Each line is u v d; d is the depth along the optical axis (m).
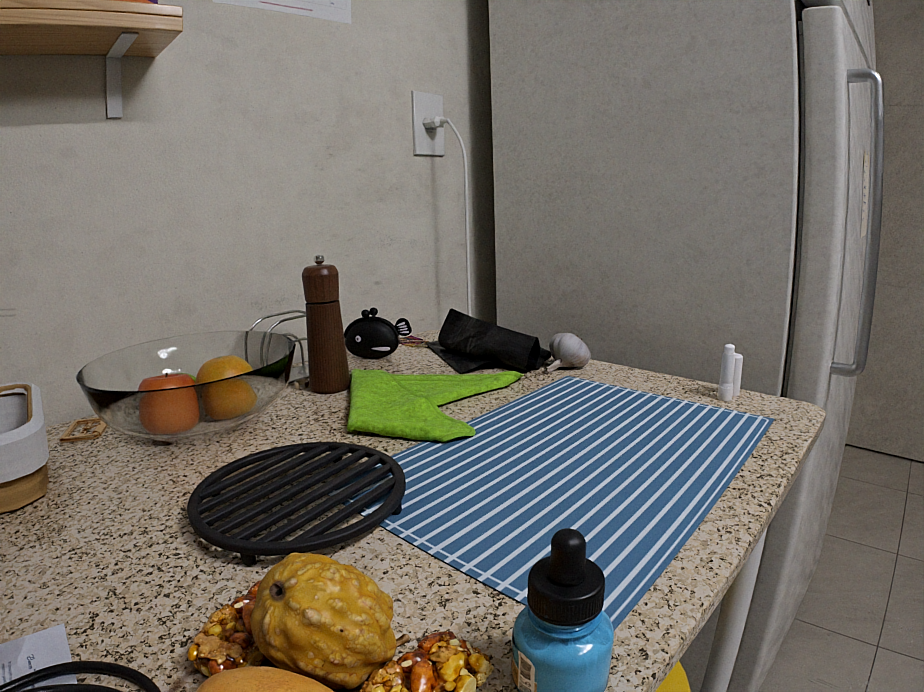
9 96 0.509
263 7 0.717
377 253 0.954
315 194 0.848
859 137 0.742
